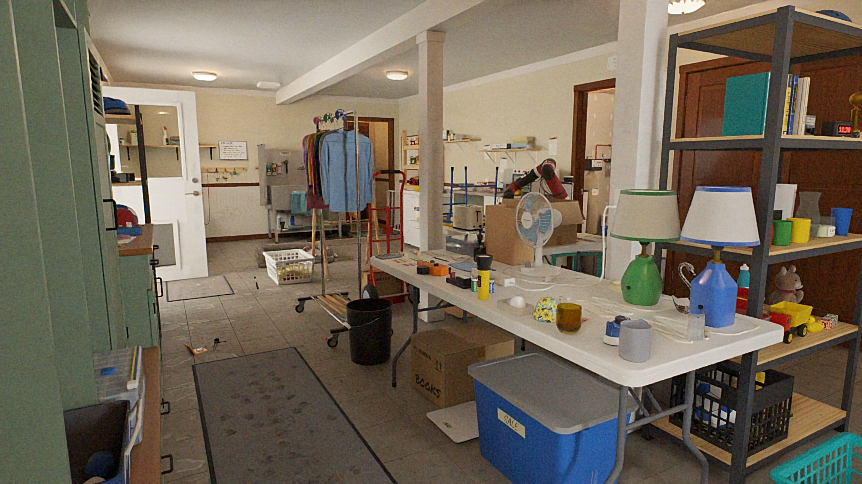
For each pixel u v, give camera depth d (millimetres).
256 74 6527
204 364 3133
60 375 1296
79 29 1575
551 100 5695
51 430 922
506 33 4483
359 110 8893
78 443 1313
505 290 2081
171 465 1657
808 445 2234
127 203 5050
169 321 4007
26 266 871
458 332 2824
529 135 6077
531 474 1845
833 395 2710
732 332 1562
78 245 1277
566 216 3155
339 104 8704
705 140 1933
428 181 3799
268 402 2634
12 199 849
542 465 1775
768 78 1826
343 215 9018
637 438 2294
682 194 4358
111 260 1851
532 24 4192
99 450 1337
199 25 4197
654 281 1829
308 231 8080
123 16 3934
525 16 3962
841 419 2297
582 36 4597
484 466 2086
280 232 7868
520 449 1884
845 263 3352
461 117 7391
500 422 1982
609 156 8625
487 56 5454
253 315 4159
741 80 1909
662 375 1321
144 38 4629
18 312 874
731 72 3911
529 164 6118
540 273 2317
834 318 2258
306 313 4210
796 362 3157
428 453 2180
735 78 1928
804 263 3568
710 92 4074
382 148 10068
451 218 4567
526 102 6079
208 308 4362
